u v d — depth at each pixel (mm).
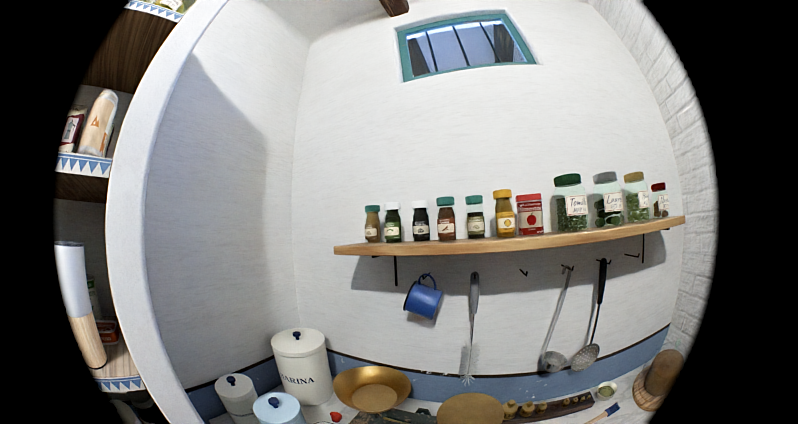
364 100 691
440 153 572
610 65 279
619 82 274
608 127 335
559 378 353
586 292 366
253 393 358
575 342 356
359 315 658
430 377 540
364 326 648
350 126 708
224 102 500
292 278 780
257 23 533
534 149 458
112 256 85
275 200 737
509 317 464
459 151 550
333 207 718
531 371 405
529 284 449
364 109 688
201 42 334
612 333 289
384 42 674
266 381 538
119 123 154
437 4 579
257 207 657
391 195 629
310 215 764
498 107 501
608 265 338
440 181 570
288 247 781
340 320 690
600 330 318
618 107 301
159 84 131
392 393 447
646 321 205
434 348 545
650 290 223
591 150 374
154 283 281
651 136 226
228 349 450
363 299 654
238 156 581
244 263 585
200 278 427
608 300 322
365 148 676
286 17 630
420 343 565
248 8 454
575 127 396
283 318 699
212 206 492
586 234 274
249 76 577
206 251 461
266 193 697
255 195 651
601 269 320
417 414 389
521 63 482
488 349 477
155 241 305
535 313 432
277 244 730
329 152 740
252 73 587
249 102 601
